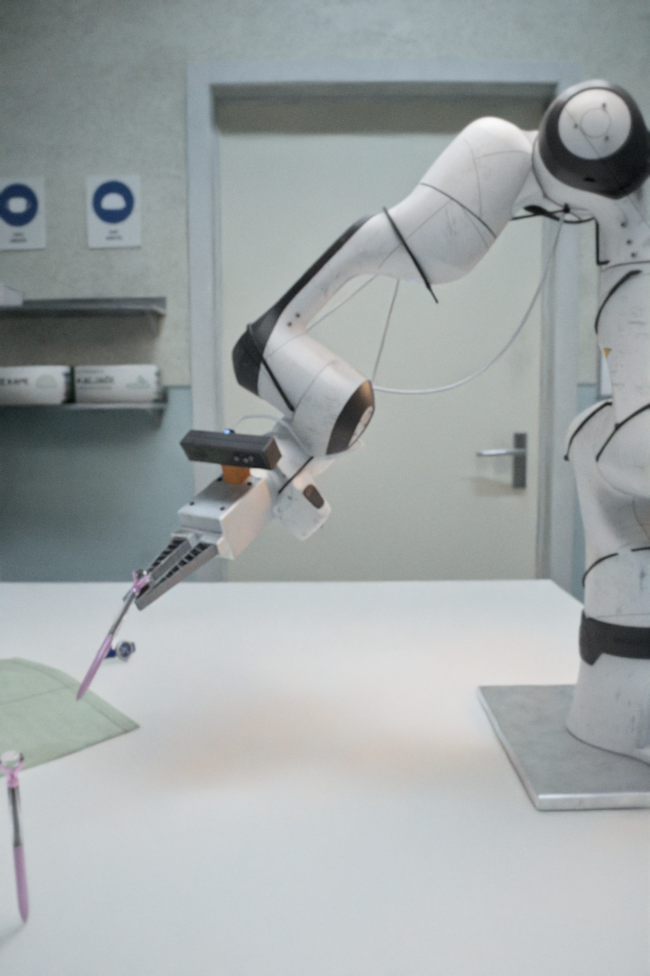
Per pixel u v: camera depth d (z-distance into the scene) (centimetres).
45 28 197.8
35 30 197.9
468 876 60.9
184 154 201.6
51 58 198.8
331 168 212.1
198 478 210.9
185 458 210.9
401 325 217.0
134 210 202.9
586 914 55.7
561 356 206.4
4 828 68.1
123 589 162.8
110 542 213.7
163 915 56.2
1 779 77.5
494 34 197.4
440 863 62.8
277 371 85.4
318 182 212.6
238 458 81.3
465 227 79.1
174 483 211.7
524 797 73.6
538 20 196.9
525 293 215.8
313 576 225.5
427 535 223.9
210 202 203.0
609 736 80.0
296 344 85.9
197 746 85.8
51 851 64.5
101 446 210.7
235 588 163.4
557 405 208.0
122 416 209.7
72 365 208.2
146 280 205.5
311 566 225.2
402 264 82.3
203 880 60.6
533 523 223.3
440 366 218.3
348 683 105.8
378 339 217.5
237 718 93.8
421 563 224.9
